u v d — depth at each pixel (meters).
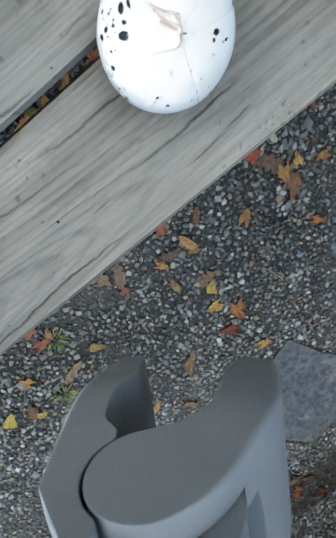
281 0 0.236
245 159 1.140
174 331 1.331
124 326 1.289
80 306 1.228
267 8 0.236
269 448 0.170
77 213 0.262
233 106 0.254
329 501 1.851
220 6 0.191
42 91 0.232
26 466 1.433
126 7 0.185
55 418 1.381
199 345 1.376
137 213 0.269
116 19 0.188
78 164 0.250
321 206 1.248
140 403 0.225
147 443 0.163
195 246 1.210
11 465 1.420
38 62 0.225
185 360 1.386
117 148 0.250
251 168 1.159
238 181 1.162
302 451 1.694
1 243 0.260
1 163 0.241
